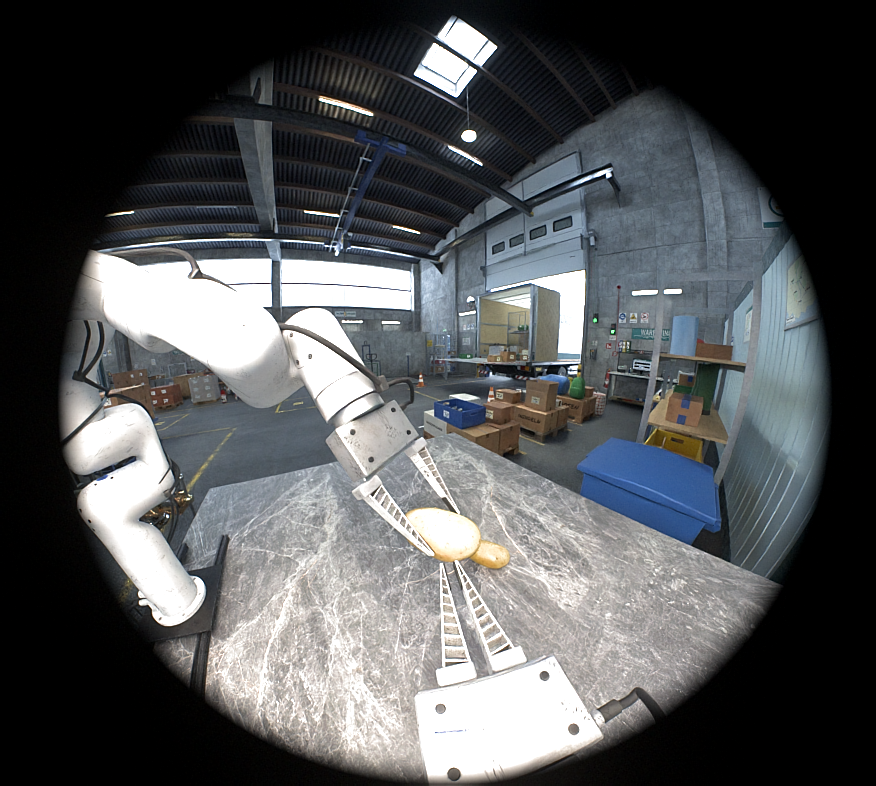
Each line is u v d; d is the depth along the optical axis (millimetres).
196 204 4738
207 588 287
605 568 412
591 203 5010
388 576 435
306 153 4780
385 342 10001
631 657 214
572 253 5922
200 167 3605
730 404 2009
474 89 3470
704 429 873
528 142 5252
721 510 1289
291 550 469
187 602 230
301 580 393
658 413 1191
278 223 7556
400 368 10700
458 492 760
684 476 677
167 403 4719
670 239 3680
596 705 161
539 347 6378
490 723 62
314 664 232
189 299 124
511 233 7629
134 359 6365
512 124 4580
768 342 1001
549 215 6176
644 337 4819
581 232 5495
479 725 61
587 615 314
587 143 4353
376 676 232
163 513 1135
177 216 4882
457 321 11518
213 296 137
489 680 86
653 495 624
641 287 4610
